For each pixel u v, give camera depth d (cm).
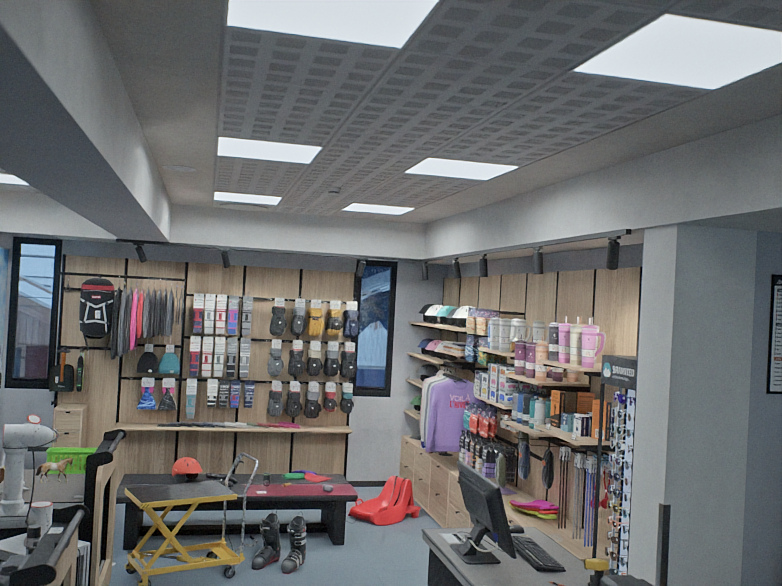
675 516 387.7
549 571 340.3
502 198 603.5
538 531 400.6
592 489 538.7
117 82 303.8
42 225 738.5
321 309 842.2
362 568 615.5
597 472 453.8
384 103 331.7
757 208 325.8
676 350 387.9
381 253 815.9
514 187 545.1
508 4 216.1
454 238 728.1
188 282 835.1
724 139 349.4
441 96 315.6
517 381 603.9
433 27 237.3
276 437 856.9
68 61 203.5
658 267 402.1
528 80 287.1
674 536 387.5
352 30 244.3
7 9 143.2
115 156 310.4
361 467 883.9
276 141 426.4
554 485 596.2
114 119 301.1
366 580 589.7
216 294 841.9
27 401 801.7
